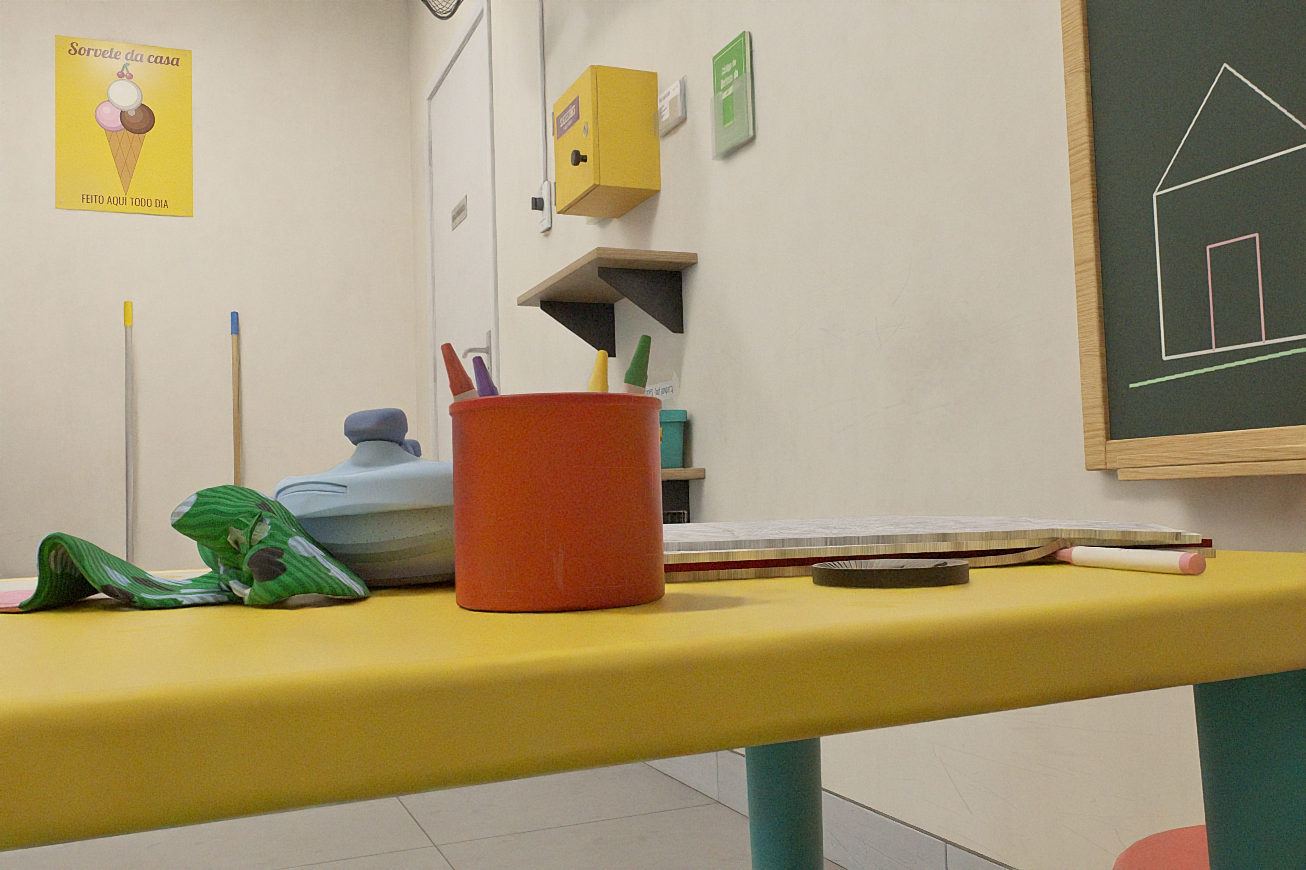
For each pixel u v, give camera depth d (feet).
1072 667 1.100
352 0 15.018
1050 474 4.175
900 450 5.034
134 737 0.751
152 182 13.898
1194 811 3.597
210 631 1.122
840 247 5.472
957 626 1.052
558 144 7.930
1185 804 3.629
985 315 4.502
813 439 5.716
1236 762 1.512
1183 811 3.636
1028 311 4.276
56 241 13.456
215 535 1.408
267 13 14.579
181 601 1.415
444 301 13.435
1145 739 3.776
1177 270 3.587
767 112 6.130
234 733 0.777
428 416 14.292
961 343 4.640
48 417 13.303
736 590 1.404
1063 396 4.111
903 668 1.016
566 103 7.764
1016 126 4.328
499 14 11.079
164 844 6.214
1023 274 4.299
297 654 0.920
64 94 13.579
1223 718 1.528
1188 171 3.545
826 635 0.993
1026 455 4.292
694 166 6.988
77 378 13.449
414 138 14.972
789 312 5.928
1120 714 3.875
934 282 4.801
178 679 0.802
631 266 6.979
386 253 14.978
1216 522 3.513
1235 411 3.396
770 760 2.659
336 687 0.814
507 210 10.870
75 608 1.463
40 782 0.726
